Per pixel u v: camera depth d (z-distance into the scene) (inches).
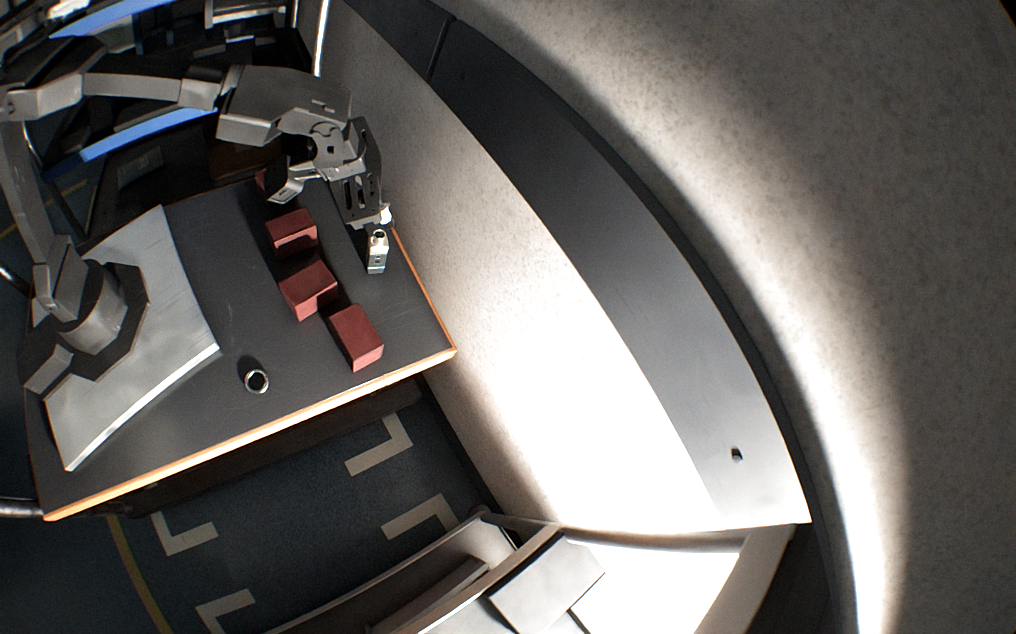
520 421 22.92
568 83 10.74
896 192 3.80
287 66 25.41
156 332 13.36
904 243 4.02
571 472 20.06
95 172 28.46
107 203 23.19
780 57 4.85
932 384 3.75
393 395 30.61
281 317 17.85
